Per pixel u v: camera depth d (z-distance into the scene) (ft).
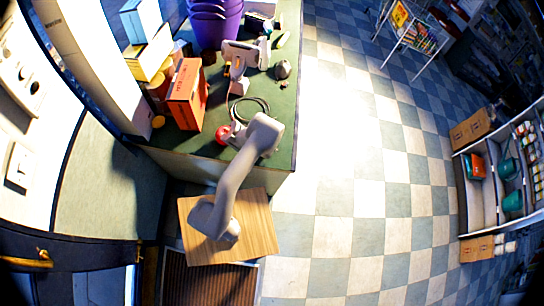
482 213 4.447
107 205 1.972
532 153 2.453
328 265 4.028
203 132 2.877
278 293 3.652
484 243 3.366
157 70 2.443
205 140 2.832
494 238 3.044
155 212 3.502
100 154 1.827
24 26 0.422
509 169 3.183
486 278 3.681
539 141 2.176
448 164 5.647
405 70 7.310
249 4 3.854
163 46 2.384
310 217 4.472
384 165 5.269
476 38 6.198
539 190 1.892
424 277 3.930
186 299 3.288
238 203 2.805
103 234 1.821
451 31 6.338
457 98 7.442
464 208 4.665
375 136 5.626
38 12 0.550
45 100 0.822
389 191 4.960
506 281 3.196
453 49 8.091
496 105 3.960
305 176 4.870
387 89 6.562
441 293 3.646
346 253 4.180
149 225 3.226
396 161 5.377
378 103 6.192
